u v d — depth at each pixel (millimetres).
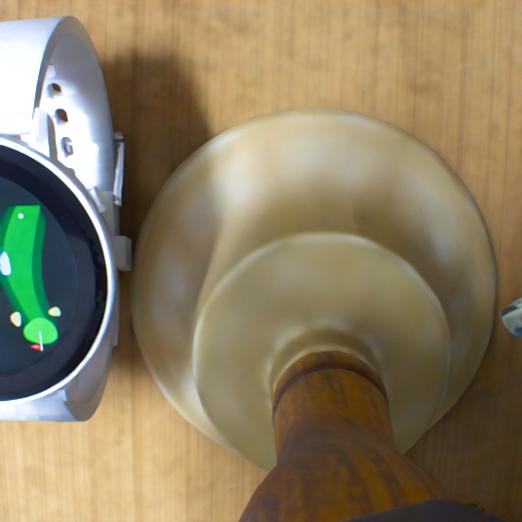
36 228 130
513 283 197
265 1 187
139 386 205
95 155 190
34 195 127
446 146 192
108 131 187
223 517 211
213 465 208
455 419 204
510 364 200
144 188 196
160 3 188
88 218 128
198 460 208
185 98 192
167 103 192
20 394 137
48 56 138
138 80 192
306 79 190
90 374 176
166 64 191
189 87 192
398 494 74
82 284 131
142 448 208
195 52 190
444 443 205
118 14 189
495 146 191
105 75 192
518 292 197
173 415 206
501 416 203
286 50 189
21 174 126
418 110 190
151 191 196
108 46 191
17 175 126
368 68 189
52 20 146
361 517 58
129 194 197
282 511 75
